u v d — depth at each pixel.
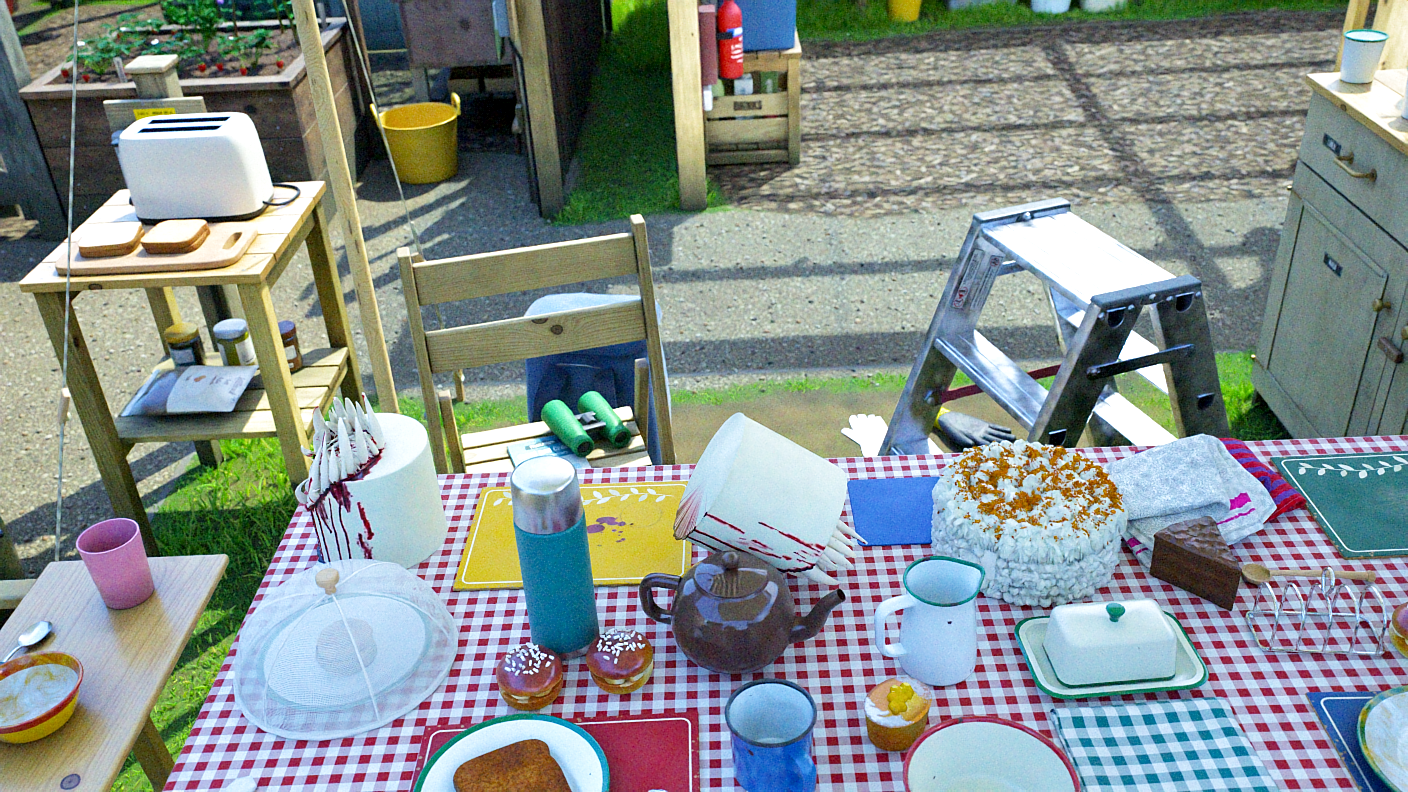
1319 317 2.773
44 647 1.504
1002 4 6.505
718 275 4.006
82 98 4.212
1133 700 1.340
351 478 1.517
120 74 4.233
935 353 2.506
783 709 1.290
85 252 2.456
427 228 4.453
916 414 2.568
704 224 4.368
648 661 1.376
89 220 2.679
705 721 1.342
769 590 1.369
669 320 3.751
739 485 1.406
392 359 3.622
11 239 4.537
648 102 5.584
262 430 2.668
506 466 2.316
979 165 4.726
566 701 1.378
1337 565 1.515
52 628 1.533
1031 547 1.435
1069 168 4.654
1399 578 1.490
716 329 3.687
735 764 1.253
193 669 2.532
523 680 1.347
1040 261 2.255
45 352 3.761
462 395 3.392
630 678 1.368
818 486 1.442
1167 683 1.339
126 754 1.359
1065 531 1.445
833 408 3.274
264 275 2.431
